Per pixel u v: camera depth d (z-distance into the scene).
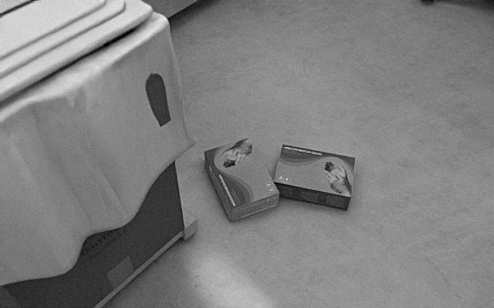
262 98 1.348
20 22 0.552
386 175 1.180
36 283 0.708
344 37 1.532
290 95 1.357
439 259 1.036
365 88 1.380
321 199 1.102
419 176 1.179
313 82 1.394
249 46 1.496
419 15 1.615
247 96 1.352
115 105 0.573
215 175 1.102
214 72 1.416
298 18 1.595
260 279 1.001
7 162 0.505
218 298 0.973
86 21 0.563
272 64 1.443
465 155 1.224
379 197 1.138
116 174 0.619
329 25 1.572
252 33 1.539
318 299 0.975
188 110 1.314
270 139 1.250
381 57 1.471
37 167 0.548
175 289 0.984
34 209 0.547
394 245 1.056
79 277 0.788
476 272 1.018
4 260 0.581
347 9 1.632
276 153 1.220
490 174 1.186
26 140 0.527
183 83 1.383
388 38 1.532
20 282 0.678
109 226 0.681
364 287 0.993
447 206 1.124
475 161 1.212
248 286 0.990
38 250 0.584
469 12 1.631
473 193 1.149
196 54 1.468
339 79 1.403
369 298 0.978
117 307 0.958
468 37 1.541
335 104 1.337
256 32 1.543
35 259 0.595
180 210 0.931
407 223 1.093
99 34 0.557
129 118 0.606
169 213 0.904
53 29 0.546
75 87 0.526
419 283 1.000
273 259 1.030
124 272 0.895
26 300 0.712
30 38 0.533
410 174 1.183
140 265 0.929
